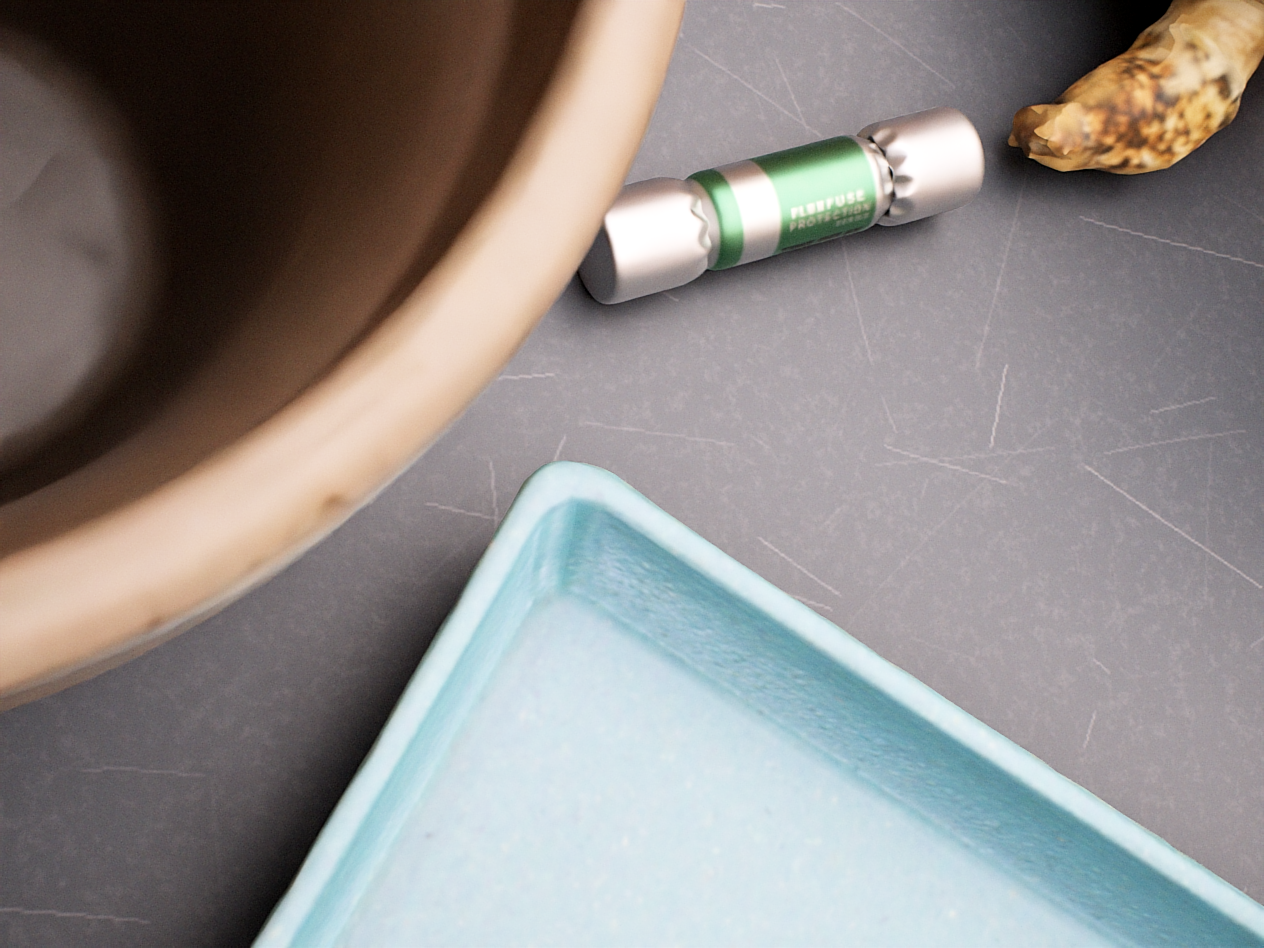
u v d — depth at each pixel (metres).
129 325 0.168
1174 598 0.206
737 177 0.187
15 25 0.169
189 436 0.099
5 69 0.170
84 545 0.073
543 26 0.096
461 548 0.180
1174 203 0.221
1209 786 0.201
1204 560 0.209
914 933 0.179
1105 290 0.214
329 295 0.105
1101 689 0.200
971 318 0.207
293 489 0.076
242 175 0.154
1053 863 0.180
